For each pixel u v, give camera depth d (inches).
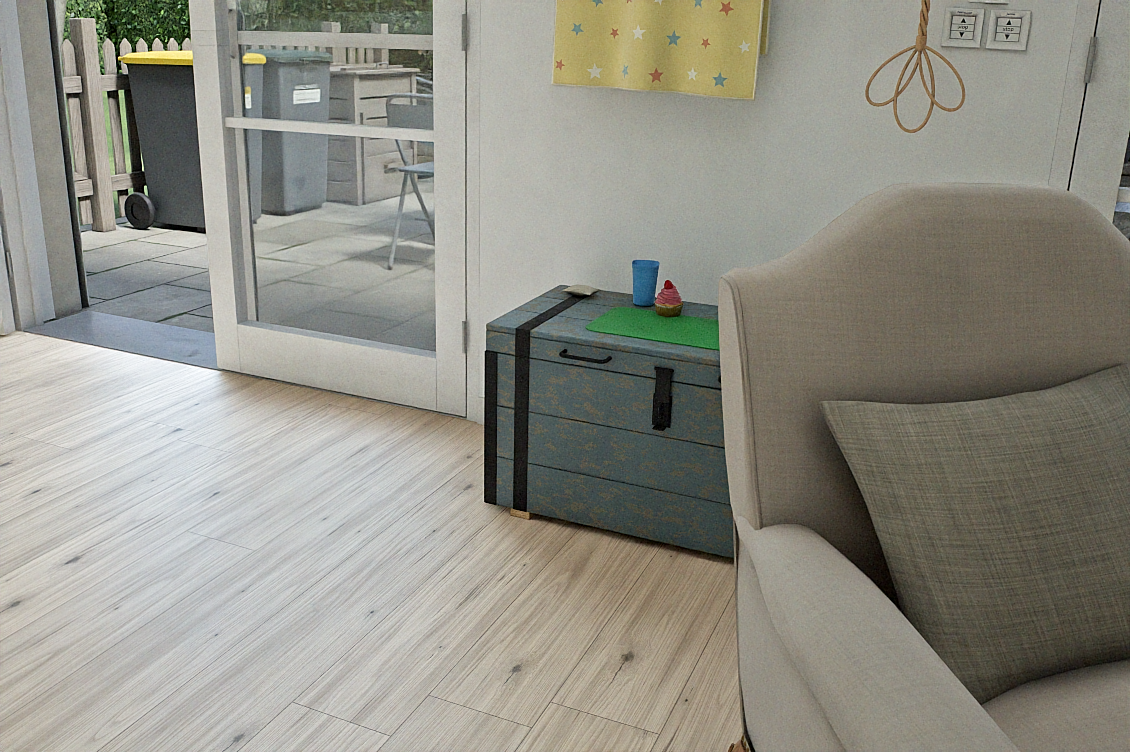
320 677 66.44
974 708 30.58
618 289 99.15
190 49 219.17
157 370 123.59
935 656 33.91
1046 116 79.46
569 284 101.14
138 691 64.17
